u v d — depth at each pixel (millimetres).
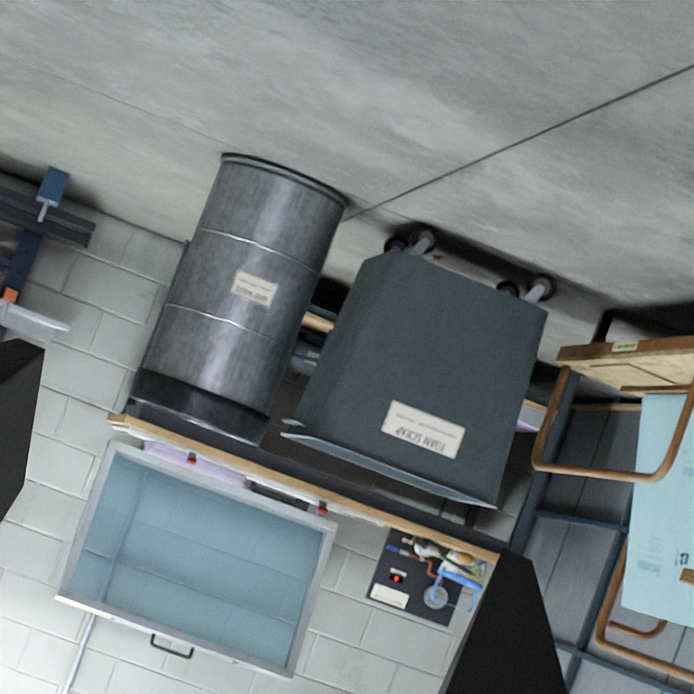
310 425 5579
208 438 7259
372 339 5480
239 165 5560
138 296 8081
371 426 5459
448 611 7986
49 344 7994
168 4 4101
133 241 8082
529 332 5596
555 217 4831
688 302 5283
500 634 79
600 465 7859
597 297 5745
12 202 7484
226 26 4113
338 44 3924
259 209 5500
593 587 7399
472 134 4279
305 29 3900
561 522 8058
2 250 7957
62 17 4602
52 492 7985
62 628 7981
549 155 4205
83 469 8015
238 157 5562
